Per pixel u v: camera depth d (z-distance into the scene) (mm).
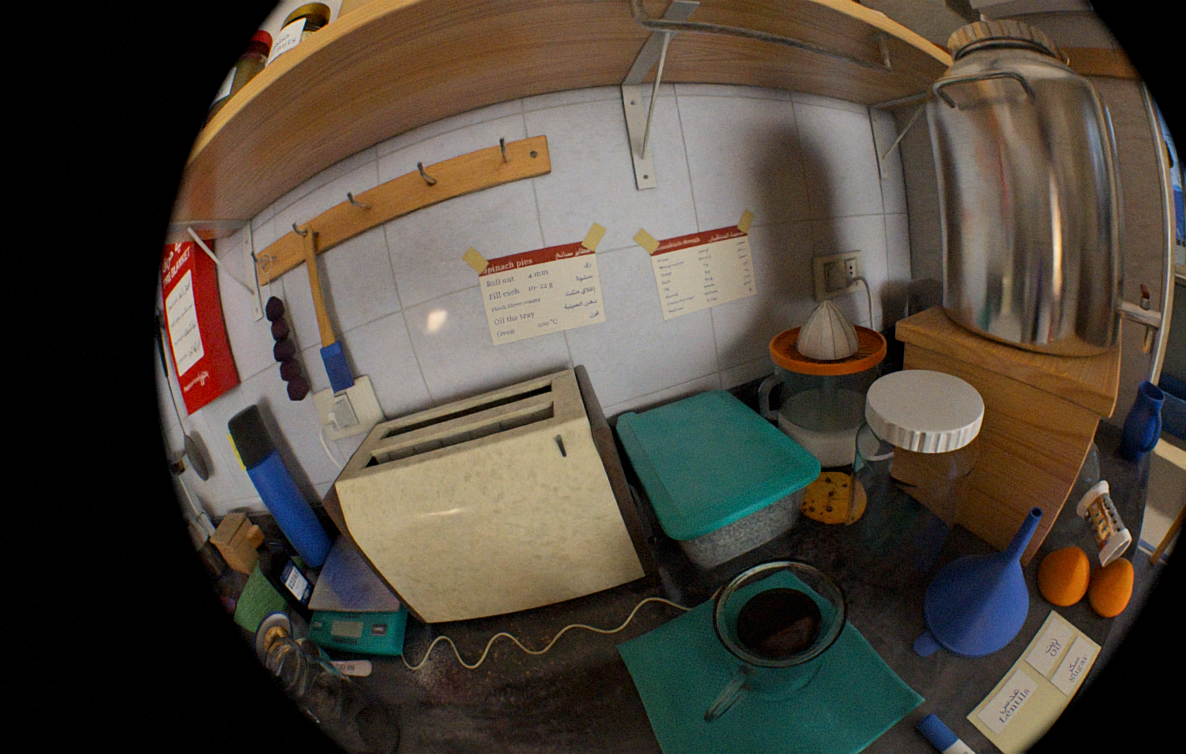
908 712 116
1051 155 131
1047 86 105
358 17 83
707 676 199
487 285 385
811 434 417
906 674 151
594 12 200
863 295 616
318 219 254
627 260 444
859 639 198
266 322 248
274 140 121
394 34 121
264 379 256
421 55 166
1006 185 176
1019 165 158
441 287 363
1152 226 131
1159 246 126
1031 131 136
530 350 425
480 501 229
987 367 226
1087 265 137
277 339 230
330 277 292
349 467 214
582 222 411
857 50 294
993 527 227
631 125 393
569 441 259
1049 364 172
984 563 174
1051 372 166
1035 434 186
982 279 228
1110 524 113
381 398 356
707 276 489
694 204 458
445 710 138
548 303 419
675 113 413
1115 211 107
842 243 567
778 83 426
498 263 384
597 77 337
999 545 217
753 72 382
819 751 112
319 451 319
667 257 461
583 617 268
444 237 350
